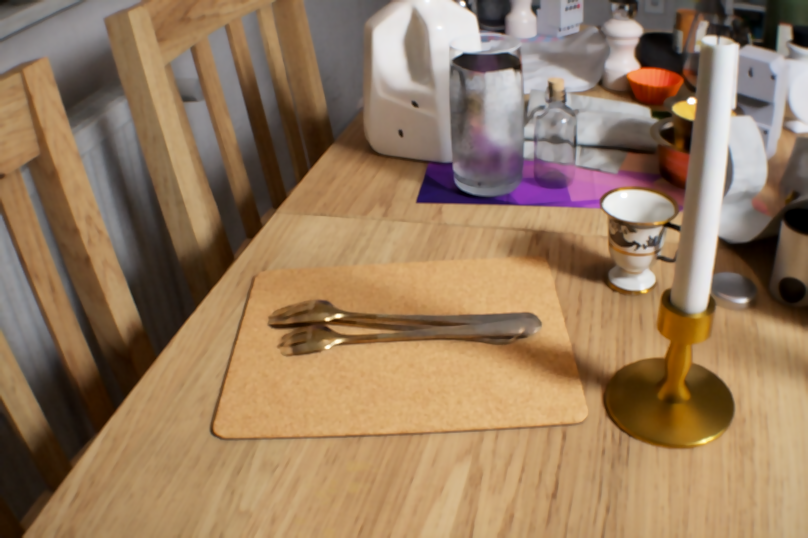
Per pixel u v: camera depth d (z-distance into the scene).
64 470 0.668
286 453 0.456
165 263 1.448
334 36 2.527
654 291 0.568
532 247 0.633
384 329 0.548
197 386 0.514
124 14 0.726
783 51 0.955
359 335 0.533
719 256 0.602
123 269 1.322
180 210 0.842
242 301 0.596
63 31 1.254
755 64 0.700
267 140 1.056
